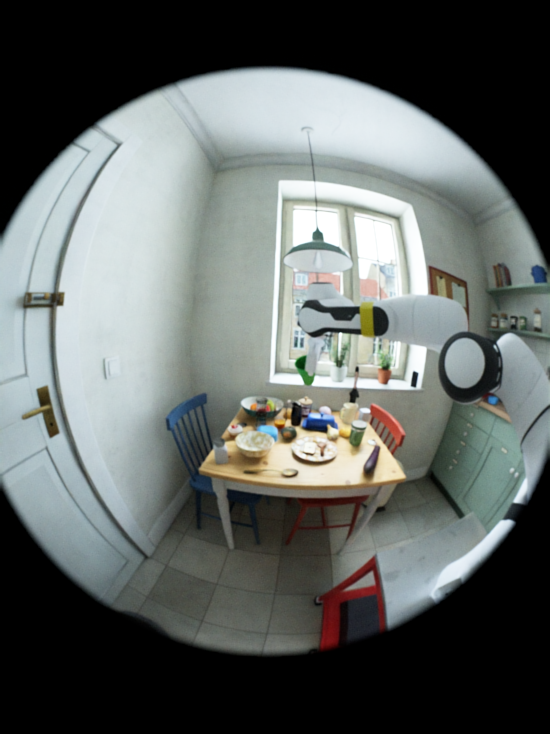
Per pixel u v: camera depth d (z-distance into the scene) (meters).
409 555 0.183
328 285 0.529
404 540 0.607
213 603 0.308
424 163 0.446
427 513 0.751
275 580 0.517
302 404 0.960
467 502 0.508
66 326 0.340
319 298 0.549
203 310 1.224
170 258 0.877
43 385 0.264
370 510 0.570
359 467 0.607
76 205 0.208
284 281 1.368
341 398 1.197
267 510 1.101
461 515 0.505
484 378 0.128
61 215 0.171
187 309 1.165
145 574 0.357
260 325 1.193
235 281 1.169
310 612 0.263
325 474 0.589
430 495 0.923
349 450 0.731
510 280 0.456
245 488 0.620
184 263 1.029
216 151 0.795
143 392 0.797
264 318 1.183
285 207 1.253
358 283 1.295
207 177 0.947
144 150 0.314
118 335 0.615
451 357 0.176
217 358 1.260
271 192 1.028
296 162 0.927
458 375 0.163
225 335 1.230
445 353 0.189
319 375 1.450
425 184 0.687
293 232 1.294
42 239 0.145
